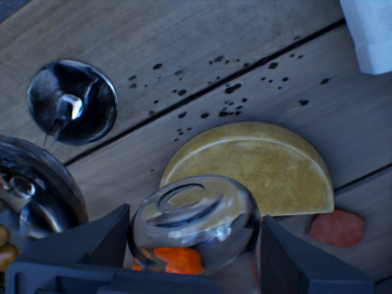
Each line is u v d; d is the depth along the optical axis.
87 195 0.451
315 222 0.435
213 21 0.367
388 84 0.378
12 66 0.396
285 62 0.378
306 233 0.453
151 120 0.416
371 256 0.461
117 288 0.132
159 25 0.372
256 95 0.392
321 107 0.393
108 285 0.144
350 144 0.406
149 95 0.400
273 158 0.386
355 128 0.399
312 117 0.397
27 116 0.417
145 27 0.373
